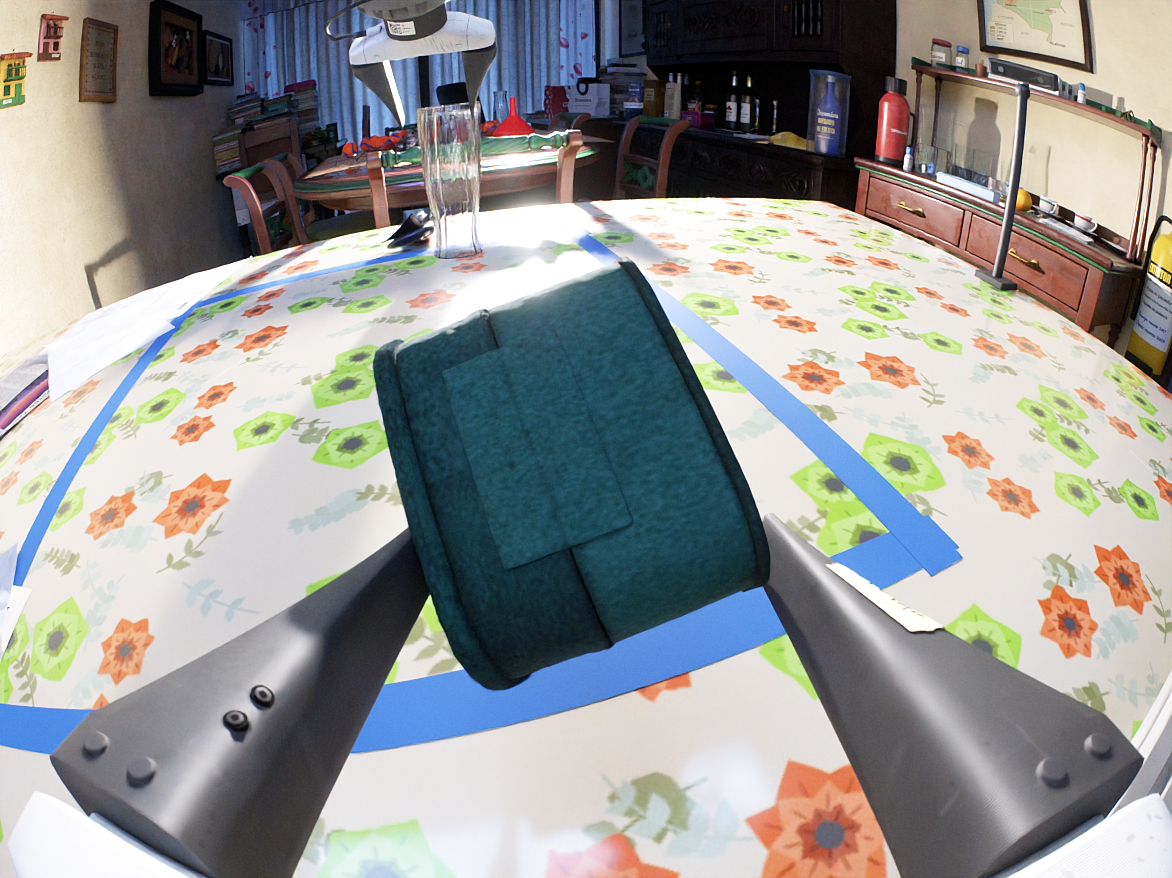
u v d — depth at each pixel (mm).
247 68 2774
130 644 194
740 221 849
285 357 452
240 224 2574
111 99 1098
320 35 2823
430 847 145
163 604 219
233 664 64
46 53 576
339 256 728
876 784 63
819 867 134
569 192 1065
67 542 244
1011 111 1074
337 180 1237
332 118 3314
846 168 1486
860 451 329
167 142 1733
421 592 124
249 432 352
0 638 163
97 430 359
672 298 538
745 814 156
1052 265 876
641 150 2629
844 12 1269
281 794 53
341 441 342
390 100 459
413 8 316
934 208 1181
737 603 237
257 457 327
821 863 135
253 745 52
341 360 440
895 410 370
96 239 1222
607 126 3015
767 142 1678
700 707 195
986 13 950
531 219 841
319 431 352
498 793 165
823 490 299
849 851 137
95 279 1242
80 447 336
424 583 127
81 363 489
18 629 175
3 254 685
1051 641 193
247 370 435
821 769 167
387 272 639
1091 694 161
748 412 366
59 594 207
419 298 553
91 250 1195
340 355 448
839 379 406
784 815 154
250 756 50
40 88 636
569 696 200
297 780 58
